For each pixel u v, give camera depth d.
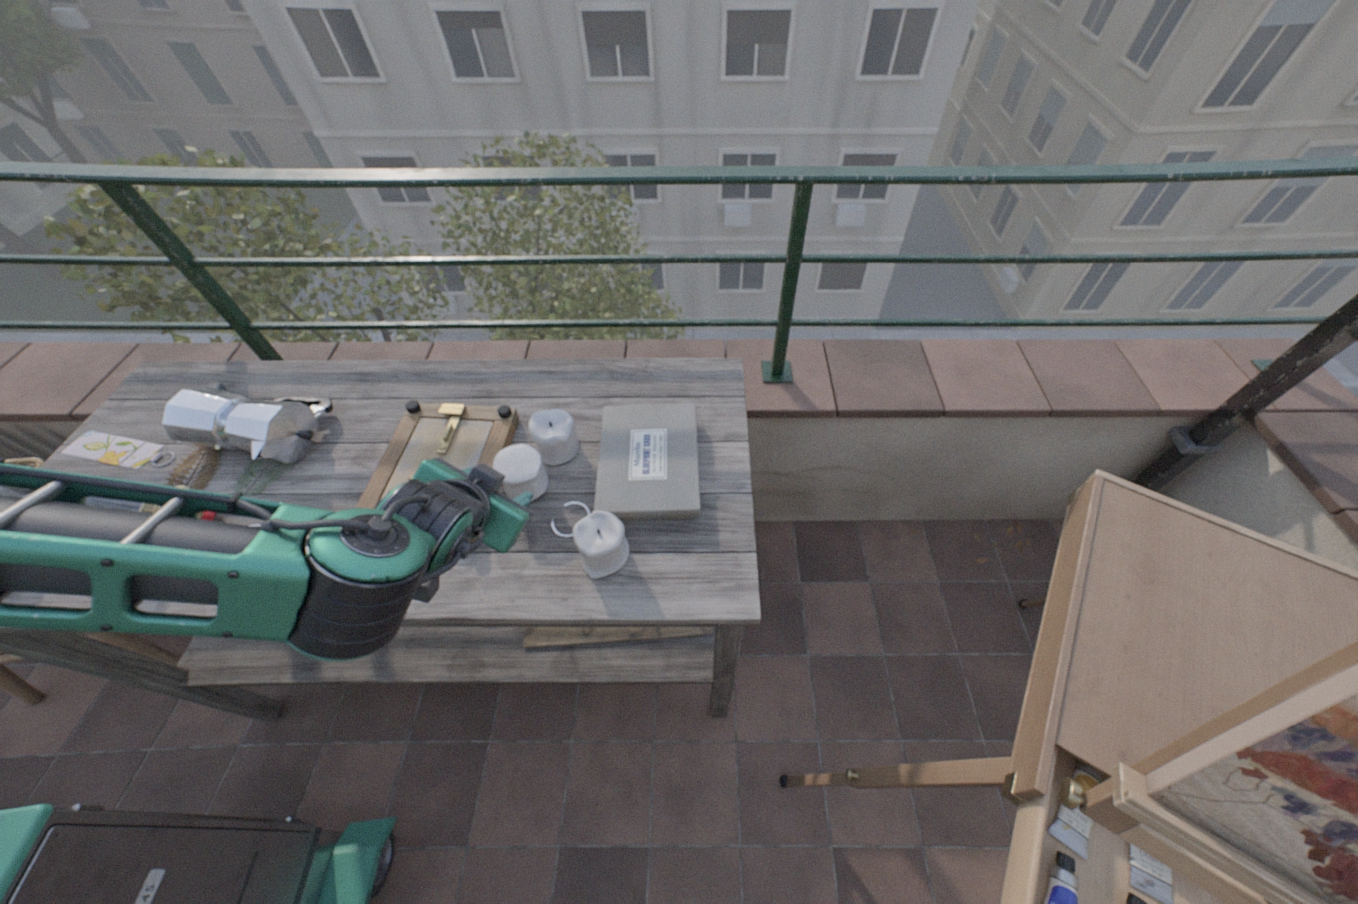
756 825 1.222
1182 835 0.487
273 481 0.919
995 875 1.170
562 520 0.871
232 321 1.183
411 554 0.401
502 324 1.202
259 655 1.149
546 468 0.933
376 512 0.419
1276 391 1.143
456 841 1.208
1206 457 1.390
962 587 1.561
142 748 1.330
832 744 1.319
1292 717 0.411
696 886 1.158
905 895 1.150
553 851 1.195
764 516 1.679
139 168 0.950
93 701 1.396
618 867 1.178
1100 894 0.611
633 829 1.218
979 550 1.632
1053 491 1.571
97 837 0.665
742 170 0.942
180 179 0.933
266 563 0.355
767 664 1.435
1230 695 0.674
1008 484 1.541
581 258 1.073
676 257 1.072
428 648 1.155
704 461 0.940
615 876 1.169
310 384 1.057
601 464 0.892
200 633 0.362
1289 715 0.414
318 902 1.039
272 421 0.876
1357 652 0.389
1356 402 1.266
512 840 1.207
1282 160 0.947
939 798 1.252
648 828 1.219
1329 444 1.194
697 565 0.823
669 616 0.776
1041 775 0.617
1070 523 0.874
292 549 0.368
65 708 1.388
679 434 0.929
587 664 1.135
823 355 1.367
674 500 0.849
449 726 1.346
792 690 1.395
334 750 1.317
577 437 0.964
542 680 1.116
